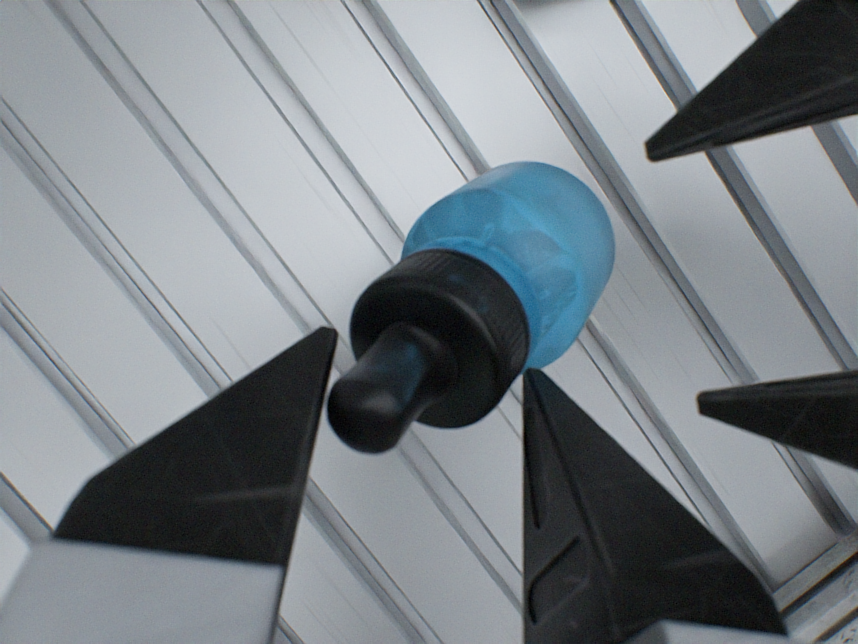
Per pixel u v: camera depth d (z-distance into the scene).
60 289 0.191
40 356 0.199
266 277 0.202
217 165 0.193
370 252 0.201
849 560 0.222
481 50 0.200
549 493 0.096
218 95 0.192
